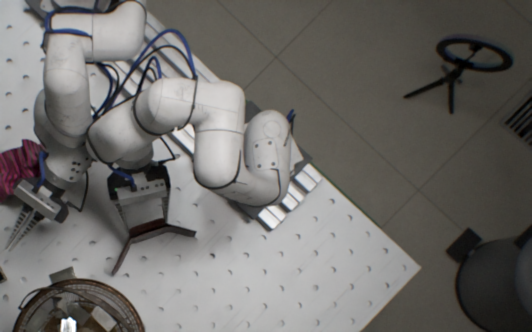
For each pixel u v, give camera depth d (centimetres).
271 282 193.5
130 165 170.7
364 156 287.2
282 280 193.6
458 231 284.9
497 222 285.2
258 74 289.8
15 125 196.8
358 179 286.5
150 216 194.9
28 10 200.5
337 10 291.9
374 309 193.0
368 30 291.3
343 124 288.2
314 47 290.7
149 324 192.6
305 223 194.8
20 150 195.6
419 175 286.7
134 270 193.7
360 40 291.0
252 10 291.9
